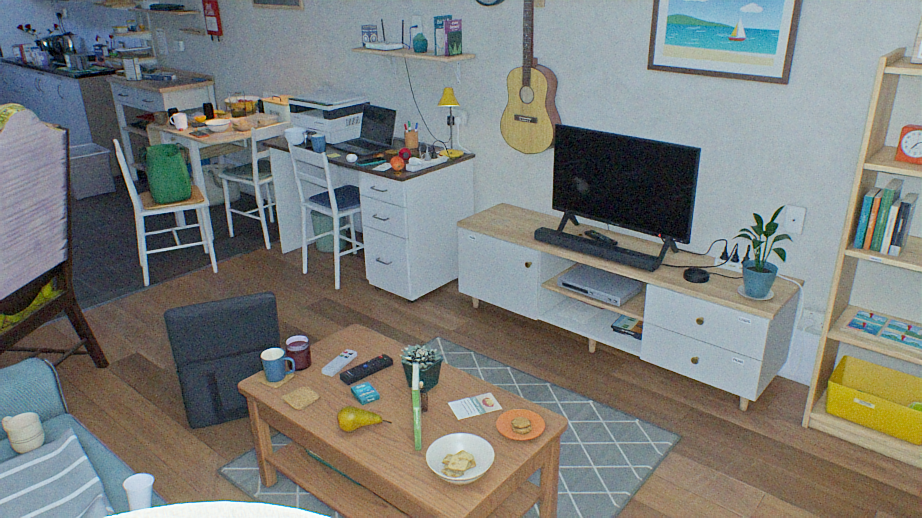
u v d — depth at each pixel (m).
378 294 3.949
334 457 2.146
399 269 3.764
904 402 2.771
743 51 2.802
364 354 2.533
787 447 2.688
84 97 5.812
